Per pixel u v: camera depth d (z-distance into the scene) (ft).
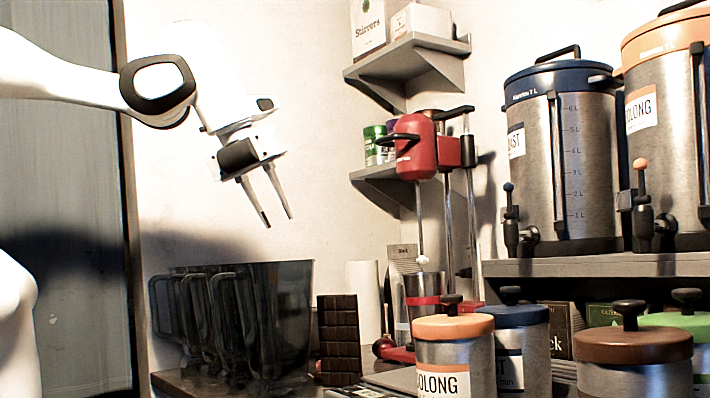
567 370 3.356
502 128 4.782
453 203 5.320
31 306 2.842
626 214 3.926
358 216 5.671
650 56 2.889
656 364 1.653
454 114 4.356
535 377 2.641
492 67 4.831
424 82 5.549
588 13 4.068
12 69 2.731
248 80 4.992
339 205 5.537
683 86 2.789
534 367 2.640
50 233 4.155
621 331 1.821
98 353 4.346
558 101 3.442
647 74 2.918
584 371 1.785
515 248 3.413
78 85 3.094
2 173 4.043
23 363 2.847
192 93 2.988
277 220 5.129
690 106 2.777
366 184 5.740
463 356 2.353
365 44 5.311
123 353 4.478
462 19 5.082
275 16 5.168
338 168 5.541
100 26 4.417
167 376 4.217
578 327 3.557
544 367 2.675
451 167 4.289
